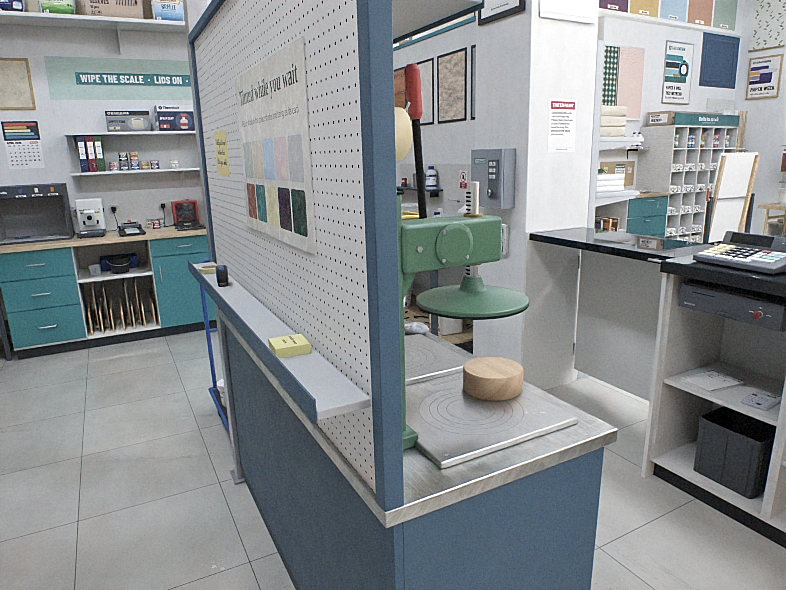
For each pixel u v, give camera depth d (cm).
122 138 469.8
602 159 745.9
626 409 316.3
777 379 231.3
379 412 91.9
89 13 415.0
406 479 106.0
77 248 470.0
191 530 221.5
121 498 243.5
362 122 82.0
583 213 330.5
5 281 401.9
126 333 456.3
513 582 118.8
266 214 141.4
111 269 449.9
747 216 578.5
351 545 122.4
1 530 222.0
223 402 298.2
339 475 122.7
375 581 111.7
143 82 467.7
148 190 487.5
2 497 244.7
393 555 100.9
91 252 475.9
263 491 210.6
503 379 133.8
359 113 84.8
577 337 345.6
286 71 111.6
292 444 157.7
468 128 407.5
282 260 135.6
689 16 769.0
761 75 813.9
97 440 295.5
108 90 456.9
